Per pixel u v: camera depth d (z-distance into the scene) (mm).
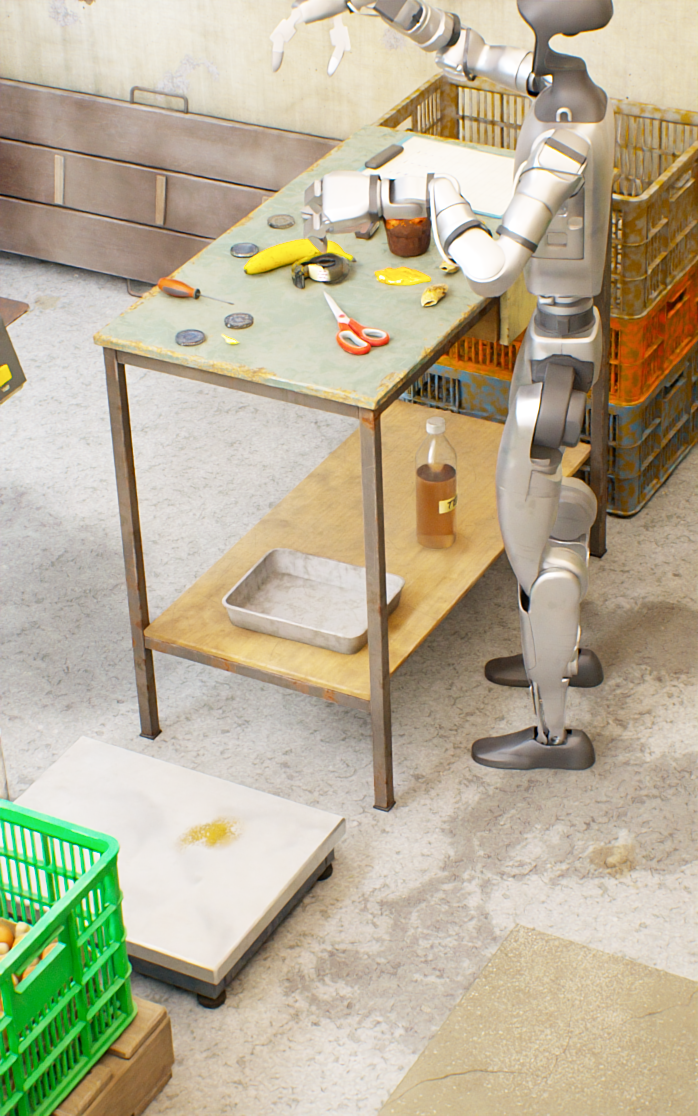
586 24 3703
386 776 4200
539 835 4172
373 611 4029
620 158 5181
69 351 5640
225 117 5613
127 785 4159
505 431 3986
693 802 4227
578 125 3757
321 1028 3813
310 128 5517
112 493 5127
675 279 4855
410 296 4081
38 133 5815
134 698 4536
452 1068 3725
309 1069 3742
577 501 4293
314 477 4704
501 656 4599
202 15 5508
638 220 4633
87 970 3513
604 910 4010
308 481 4693
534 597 4130
